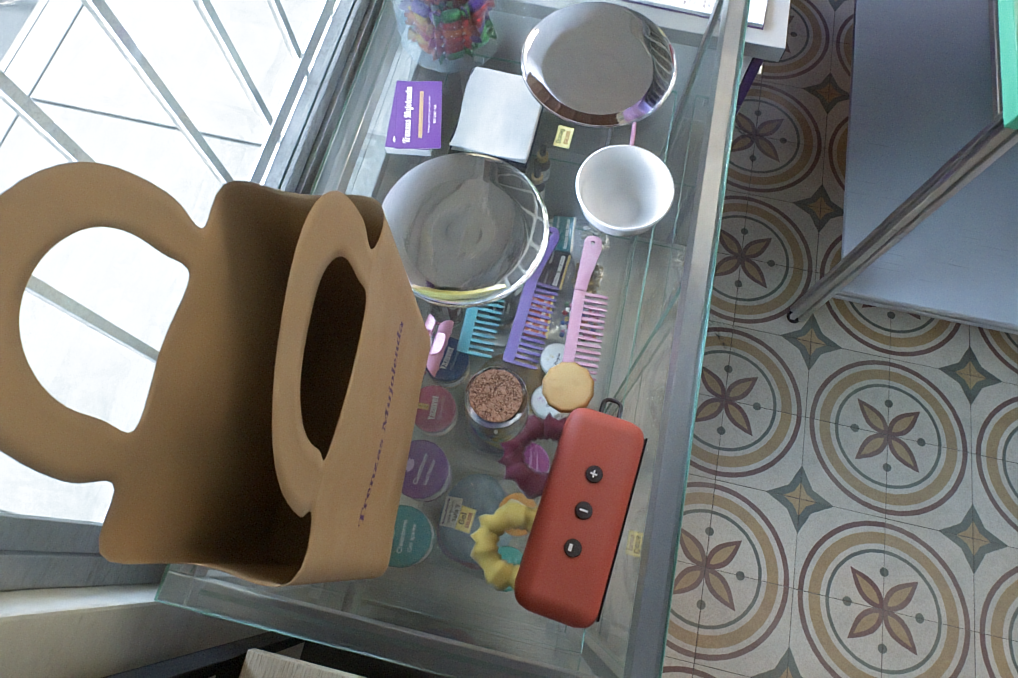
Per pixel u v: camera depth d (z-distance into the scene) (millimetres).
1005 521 1536
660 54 768
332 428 621
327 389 635
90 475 328
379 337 436
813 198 1838
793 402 1633
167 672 571
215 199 413
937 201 1136
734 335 1694
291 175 862
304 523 592
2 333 281
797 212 1821
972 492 1560
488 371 559
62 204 305
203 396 425
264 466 539
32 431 294
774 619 1460
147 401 367
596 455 542
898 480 1568
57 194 302
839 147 1897
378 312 428
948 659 1434
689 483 1562
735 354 1676
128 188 341
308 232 278
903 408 1629
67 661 517
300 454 295
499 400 551
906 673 1424
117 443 346
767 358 1673
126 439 353
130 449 356
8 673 456
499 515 836
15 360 286
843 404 1632
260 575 367
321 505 359
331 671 710
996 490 1561
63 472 312
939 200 1131
